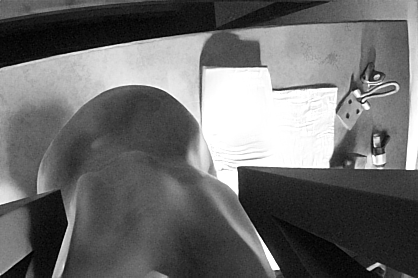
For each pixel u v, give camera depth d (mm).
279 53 313
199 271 51
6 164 245
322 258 51
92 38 825
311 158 357
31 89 241
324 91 341
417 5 1519
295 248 53
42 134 252
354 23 339
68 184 99
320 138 355
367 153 392
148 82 275
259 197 65
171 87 283
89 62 253
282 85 323
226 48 293
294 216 51
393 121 398
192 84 290
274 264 352
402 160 425
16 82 235
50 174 109
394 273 449
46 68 241
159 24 881
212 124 298
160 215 56
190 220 61
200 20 920
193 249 54
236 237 62
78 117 114
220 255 56
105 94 122
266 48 307
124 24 847
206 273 51
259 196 65
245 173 71
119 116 116
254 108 297
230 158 306
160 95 128
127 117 117
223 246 58
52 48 792
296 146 346
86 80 256
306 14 1281
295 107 333
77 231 58
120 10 745
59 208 64
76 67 250
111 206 65
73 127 110
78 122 110
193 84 290
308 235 56
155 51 271
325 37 329
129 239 53
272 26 305
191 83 289
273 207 59
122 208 64
